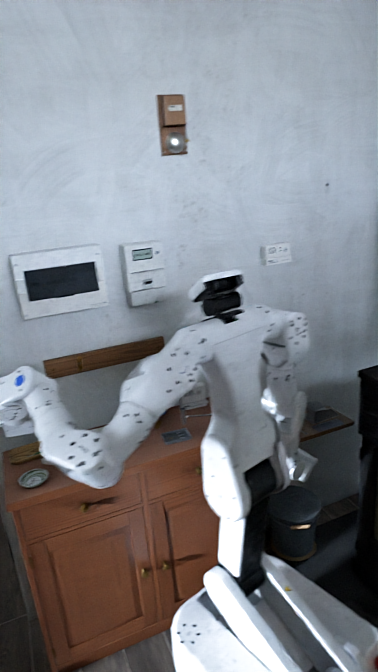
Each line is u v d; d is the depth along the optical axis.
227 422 1.244
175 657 1.481
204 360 1.148
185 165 1.711
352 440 2.459
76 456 0.944
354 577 2.062
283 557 2.198
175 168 1.700
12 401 1.120
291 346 1.316
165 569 1.727
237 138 1.761
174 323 1.871
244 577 1.440
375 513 1.967
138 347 1.816
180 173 1.713
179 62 1.603
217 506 1.304
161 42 1.561
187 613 1.540
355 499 2.551
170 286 1.821
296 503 2.167
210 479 1.294
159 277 1.712
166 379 1.022
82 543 1.597
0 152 1.467
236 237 1.874
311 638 1.402
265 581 1.512
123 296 1.758
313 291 2.097
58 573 1.591
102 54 1.503
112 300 1.745
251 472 1.283
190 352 1.077
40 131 1.494
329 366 2.255
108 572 1.669
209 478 1.297
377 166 2.044
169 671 1.736
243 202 1.843
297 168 1.890
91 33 1.475
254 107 1.752
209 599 1.642
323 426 2.135
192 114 1.669
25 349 1.666
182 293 1.849
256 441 1.274
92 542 1.609
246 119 1.754
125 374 1.851
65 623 1.665
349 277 2.159
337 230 2.056
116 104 1.560
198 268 1.846
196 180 1.741
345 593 1.988
